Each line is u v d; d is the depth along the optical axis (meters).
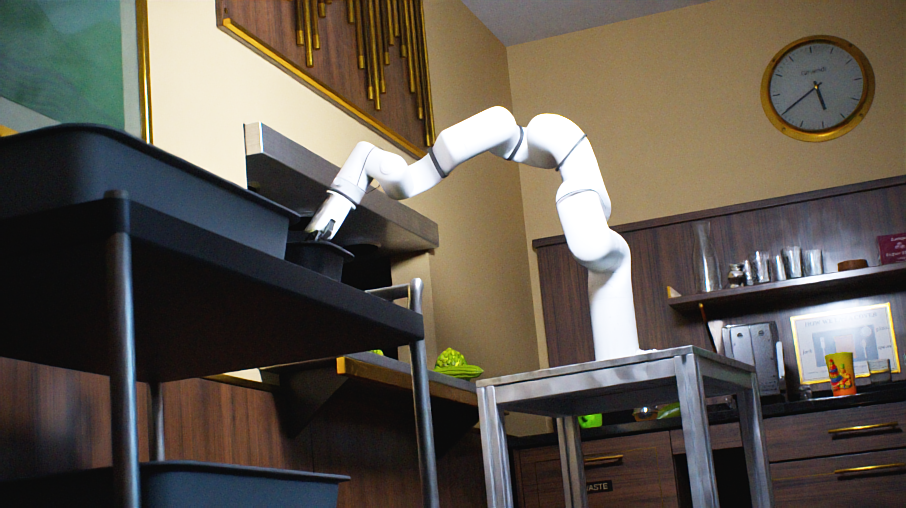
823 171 4.739
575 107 5.100
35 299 1.612
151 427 2.255
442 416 3.814
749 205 4.751
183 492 1.554
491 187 4.759
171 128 2.753
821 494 3.998
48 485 1.562
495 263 4.657
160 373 2.196
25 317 1.702
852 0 4.815
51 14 2.400
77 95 2.434
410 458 3.616
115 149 1.531
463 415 3.794
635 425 4.202
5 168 1.519
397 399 3.598
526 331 4.871
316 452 3.096
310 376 2.986
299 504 1.830
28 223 1.414
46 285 1.550
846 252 4.622
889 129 4.688
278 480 1.775
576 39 5.149
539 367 4.950
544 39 5.194
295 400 2.988
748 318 4.695
